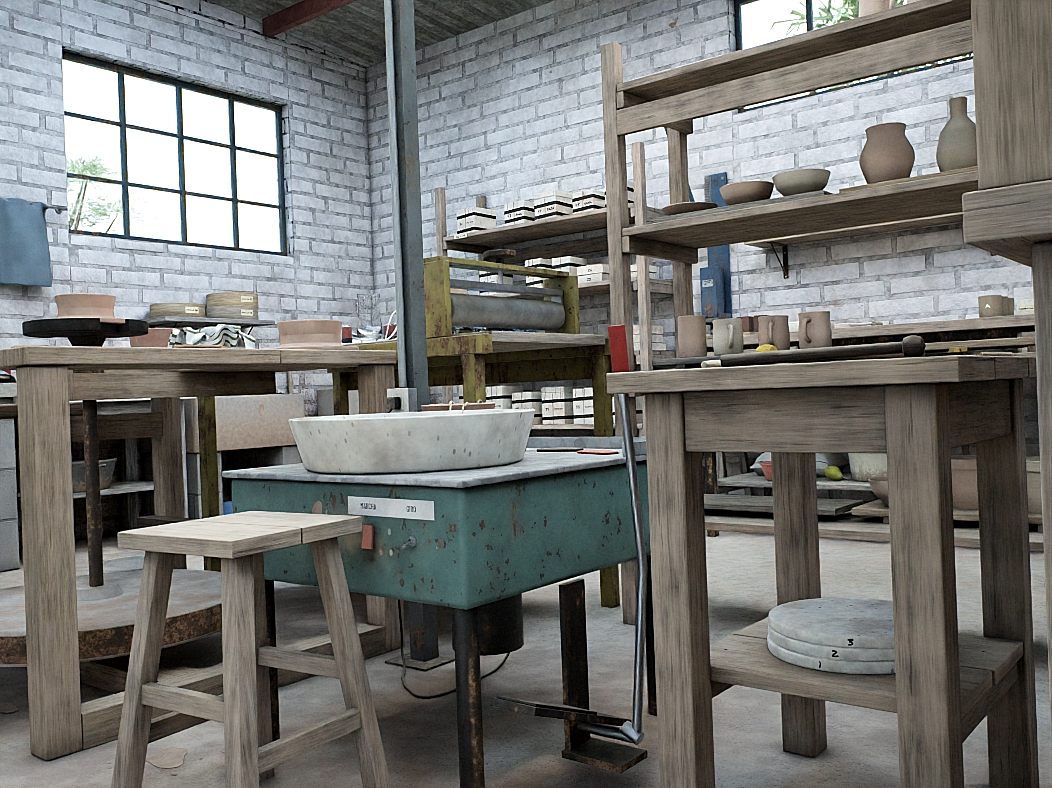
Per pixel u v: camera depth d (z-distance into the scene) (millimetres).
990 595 1479
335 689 2166
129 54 5103
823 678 1306
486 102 5764
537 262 5133
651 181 5055
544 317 2840
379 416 1978
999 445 1466
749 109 4774
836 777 1580
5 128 4591
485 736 1832
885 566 3335
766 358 1267
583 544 1676
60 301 2286
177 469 3133
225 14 5573
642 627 1573
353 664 1498
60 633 1813
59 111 4797
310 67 6056
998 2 735
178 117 5404
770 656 1421
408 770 1680
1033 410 3943
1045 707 1871
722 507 2578
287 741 1370
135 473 4943
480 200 5733
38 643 1796
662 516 1358
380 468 1580
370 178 6419
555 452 1979
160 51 5247
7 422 3973
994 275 4024
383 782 1512
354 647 1506
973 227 742
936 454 1125
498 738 1819
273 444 5084
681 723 1347
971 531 2178
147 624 1432
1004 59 733
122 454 4927
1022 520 1461
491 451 1634
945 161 2295
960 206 2381
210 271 5442
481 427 1605
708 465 4136
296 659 1572
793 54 2395
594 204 4930
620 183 2649
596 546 1707
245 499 1780
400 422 1555
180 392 2483
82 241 4868
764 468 4053
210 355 2073
